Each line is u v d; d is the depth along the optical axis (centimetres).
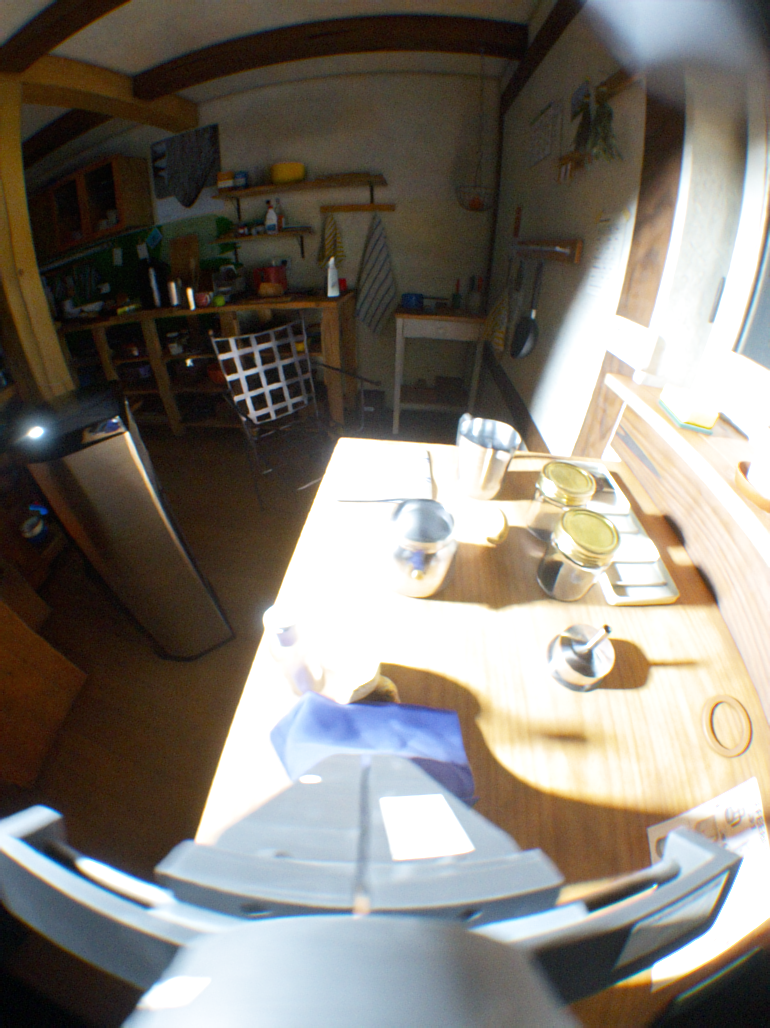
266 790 21.3
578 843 16.2
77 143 139.4
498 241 169.6
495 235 176.1
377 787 8.2
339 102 146.0
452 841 5.4
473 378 209.6
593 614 34.6
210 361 266.5
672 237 40.8
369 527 46.9
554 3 43.9
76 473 58.8
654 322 50.0
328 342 187.3
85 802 60.0
